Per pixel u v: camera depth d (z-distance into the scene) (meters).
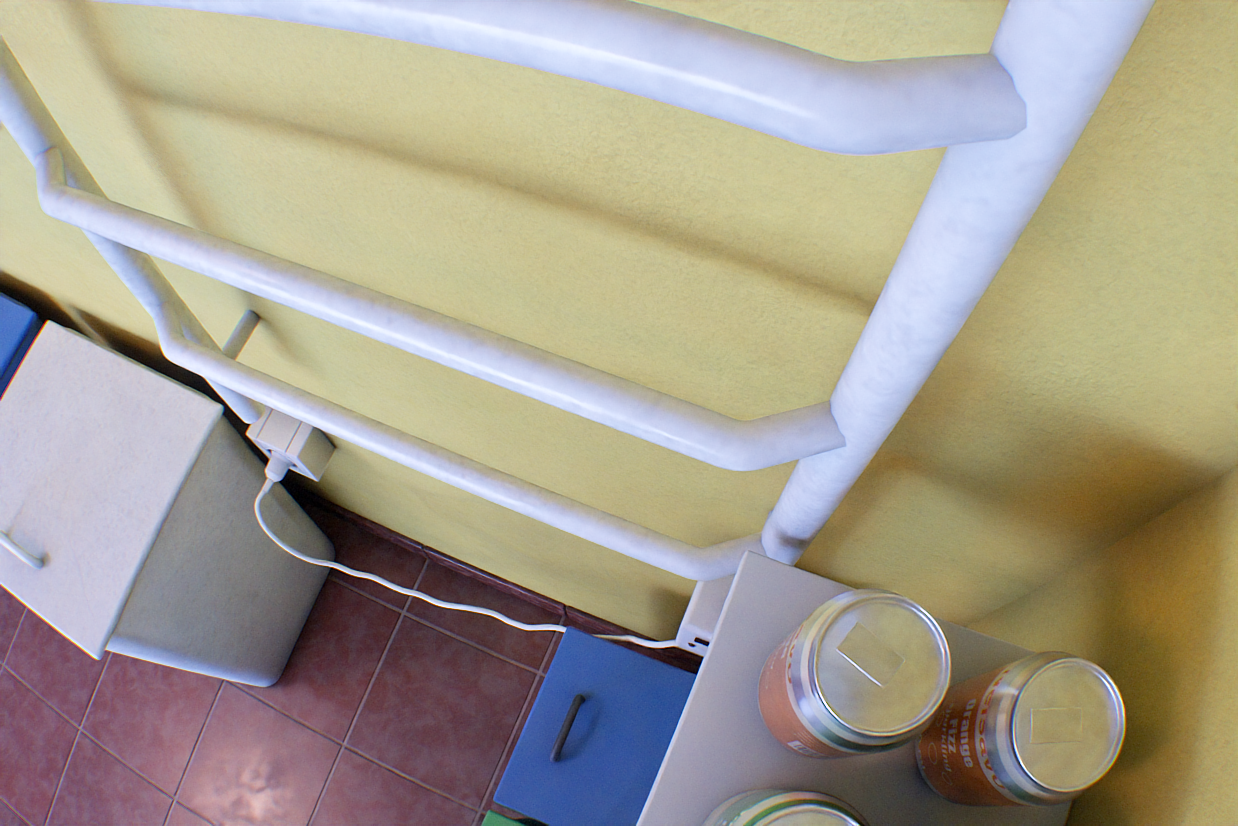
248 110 0.403
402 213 0.447
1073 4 0.129
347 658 1.346
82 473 0.863
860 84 0.150
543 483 0.788
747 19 0.252
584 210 0.385
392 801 1.251
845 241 0.334
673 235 0.377
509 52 0.167
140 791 1.220
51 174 0.374
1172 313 0.282
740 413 0.508
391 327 0.335
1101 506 0.431
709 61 0.154
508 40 0.164
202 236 0.353
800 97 0.152
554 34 0.159
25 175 0.614
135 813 1.202
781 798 0.288
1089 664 0.296
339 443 0.978
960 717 0.330
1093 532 0.461
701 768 0.387
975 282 0.215
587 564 1.015
